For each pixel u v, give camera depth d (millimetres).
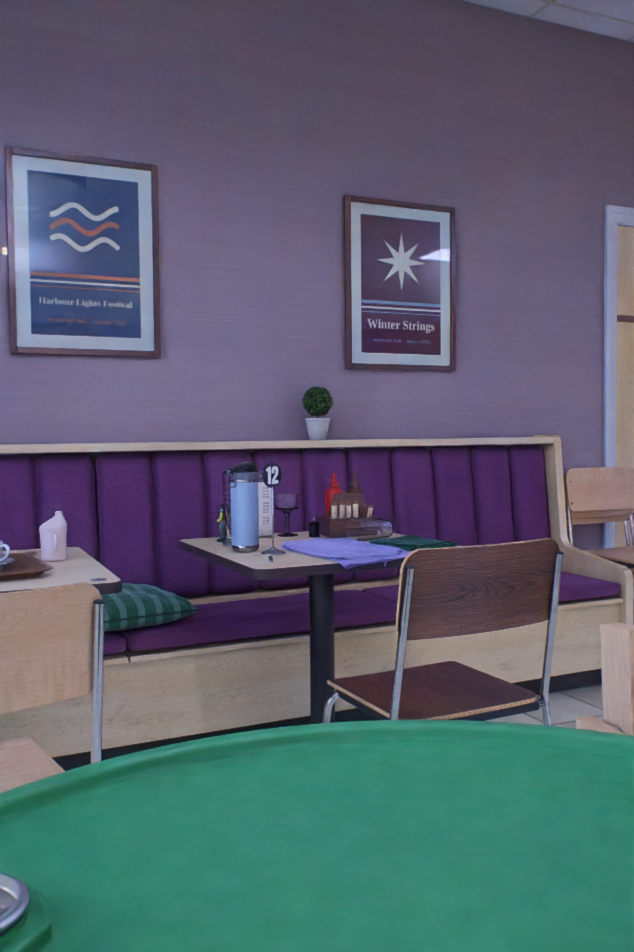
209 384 3400
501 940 337
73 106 3139
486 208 3920
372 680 2180
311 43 3524
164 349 3318
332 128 3580
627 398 4332
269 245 3483
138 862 401
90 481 3091
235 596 3283
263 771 508
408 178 3742
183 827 436
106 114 3190
